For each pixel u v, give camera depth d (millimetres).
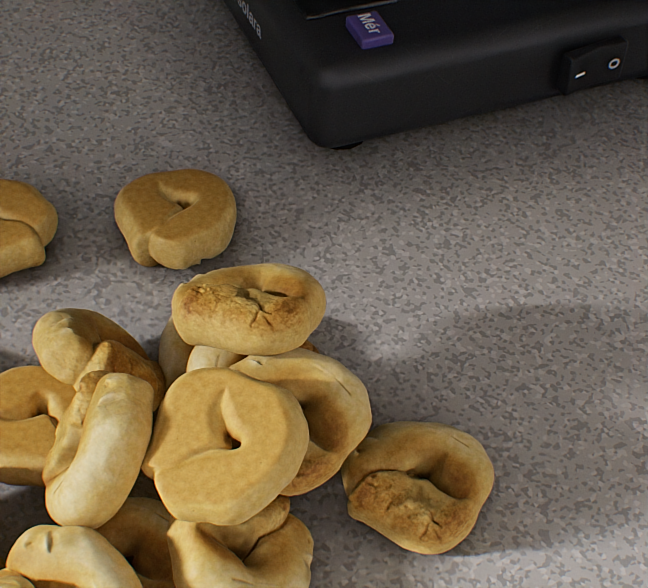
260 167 576
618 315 528
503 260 546
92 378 427
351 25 558
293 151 584
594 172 585
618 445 485
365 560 448
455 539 444
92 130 587
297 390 439
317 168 578
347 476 456
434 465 460
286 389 437
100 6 648
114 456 404
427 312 524
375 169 579
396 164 582
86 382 426
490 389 500
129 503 437
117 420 405
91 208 554
